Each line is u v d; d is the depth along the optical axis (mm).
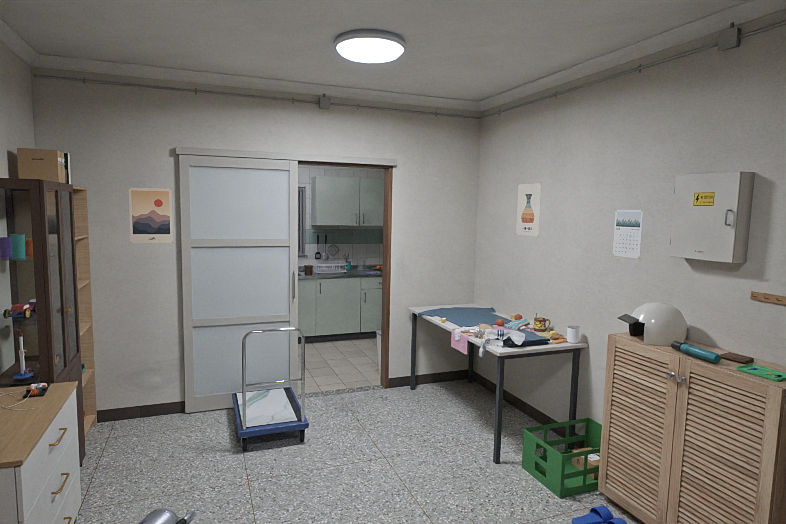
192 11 2570
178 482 2982
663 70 2812
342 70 3620
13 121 3057
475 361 4821
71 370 2863
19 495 1778
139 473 3074
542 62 3335
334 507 2762
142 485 2943
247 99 3906
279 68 3598
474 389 4625
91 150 3568
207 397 3999
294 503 2793
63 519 2281
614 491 2764
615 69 3135
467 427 3812
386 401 4297
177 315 3891
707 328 2596
